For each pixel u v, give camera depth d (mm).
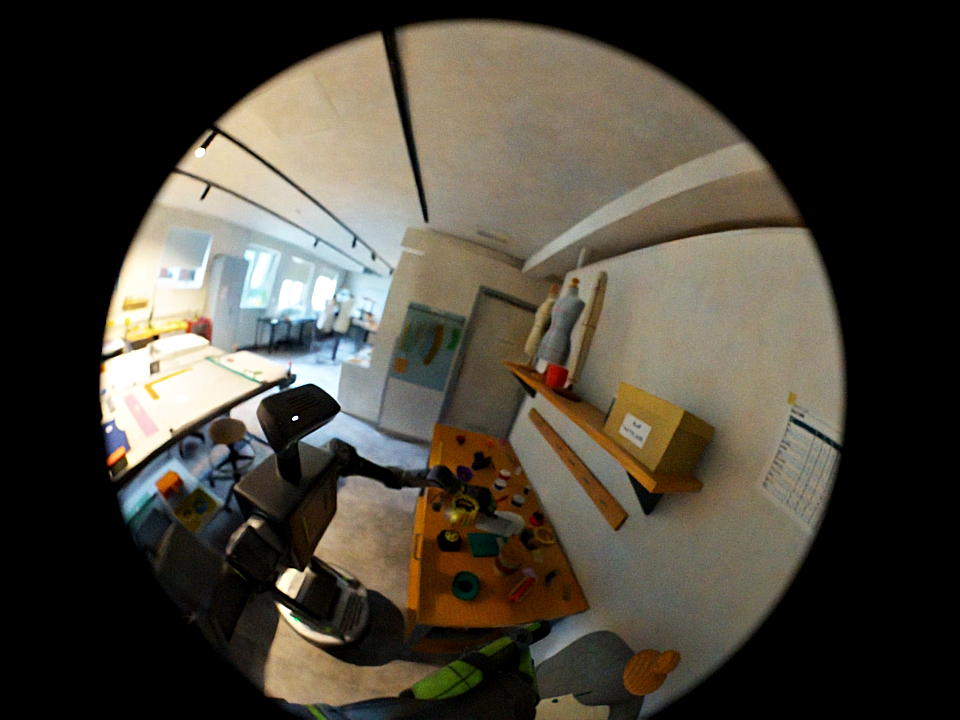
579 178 783
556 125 466
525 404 1637
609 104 235
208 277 1728
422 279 2444
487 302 2671
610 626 361
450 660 650
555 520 900
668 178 423
